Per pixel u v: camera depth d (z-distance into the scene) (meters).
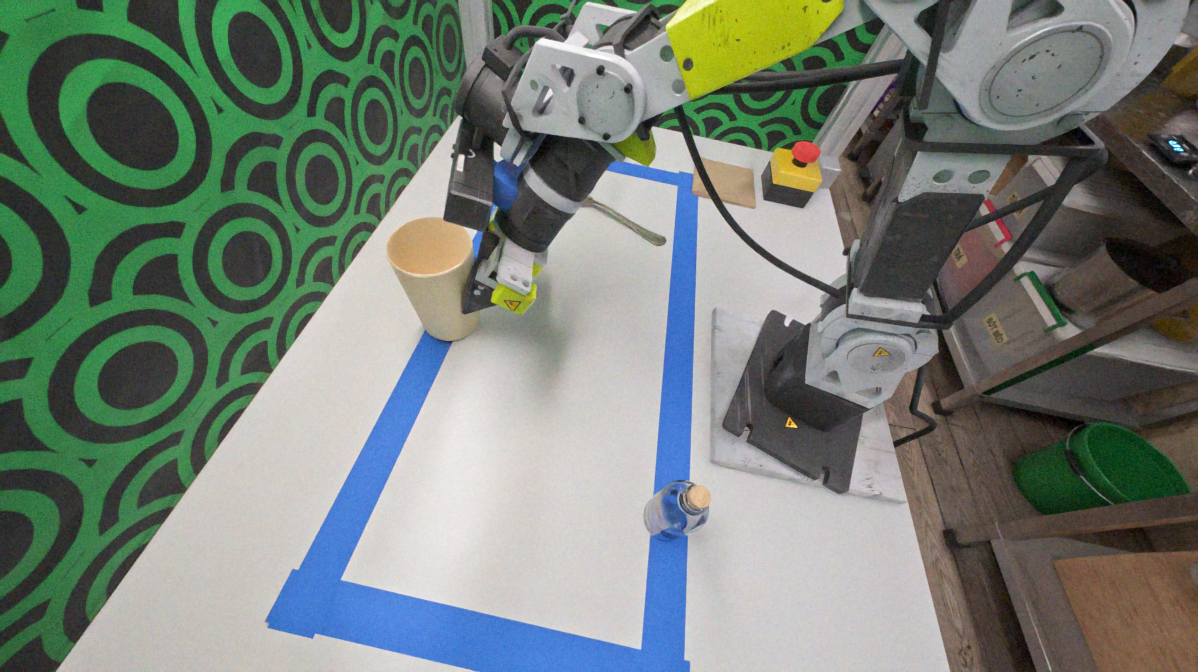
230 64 0.296
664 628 0.321
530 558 0.337
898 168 0.246
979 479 1.351
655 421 0.418
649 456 0.397
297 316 0.417
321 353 0.416
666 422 0.419
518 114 0.269
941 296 0.289
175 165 0.274
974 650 1.075
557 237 0.550
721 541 0.362
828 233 0.624
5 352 0.214
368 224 0.502
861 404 0.362
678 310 0.503
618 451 0.396
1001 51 0.165
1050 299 1.214
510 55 0.280
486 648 0.301
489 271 0.339
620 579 0.336
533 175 0.316
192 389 0.321
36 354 0.226
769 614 0.335
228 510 0.331
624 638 0.315
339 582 0.313
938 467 1.357
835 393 0.363
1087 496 1.175
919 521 1.248
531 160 0.324
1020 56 0.163
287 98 0.349
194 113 0.279
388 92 0.484
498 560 0.334
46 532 0.248
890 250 0.252
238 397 0.366
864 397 0.353
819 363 0.374
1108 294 1.109
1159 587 0.863
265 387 0.390
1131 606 0.898
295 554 0.320
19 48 0.196
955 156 0.206
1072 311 1.182
